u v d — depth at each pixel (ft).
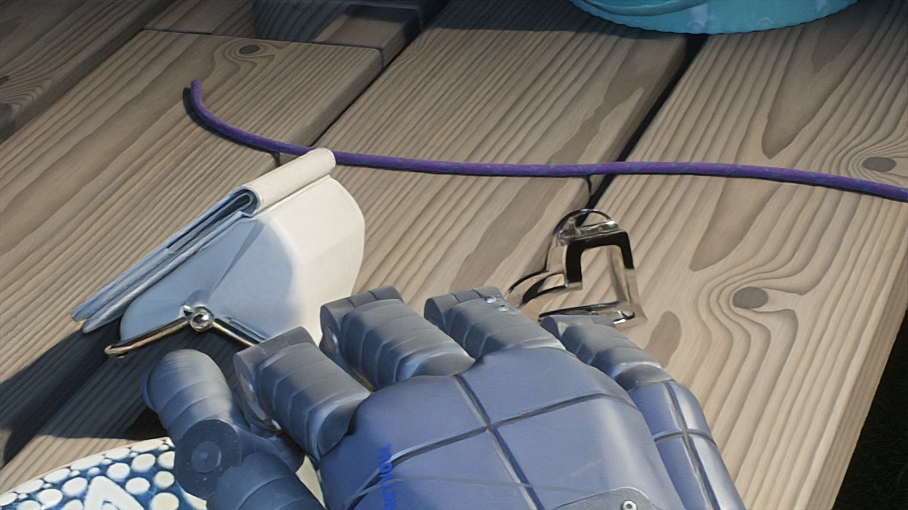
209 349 3.039
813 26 3.942
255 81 3.855
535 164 3.464
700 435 1.546
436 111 3.705
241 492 1.575
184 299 2.829
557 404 1.518
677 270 3.168
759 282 3.124
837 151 3.487
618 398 1.540
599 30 3.983
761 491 2.667
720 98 3.688
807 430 2.781
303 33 4.219
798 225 3.272
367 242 3.297
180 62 3.948
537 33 3.985
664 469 1.519
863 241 3.217
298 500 1.572
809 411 2.820
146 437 2.847
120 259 3.288
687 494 1.508
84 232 3.373
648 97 3.749
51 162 3.602
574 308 3.043
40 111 3.868
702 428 1.554
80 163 3.593
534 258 3.247
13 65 3.968
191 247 2.759
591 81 3.783
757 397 2.855
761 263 3.174
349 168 3.526
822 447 2.751
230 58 3.953
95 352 3.084
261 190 2.750
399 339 1.609
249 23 4.217
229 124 3.660
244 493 1.574
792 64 3.798
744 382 2.889
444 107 3.718
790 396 2.854
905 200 3.326
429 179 3.476
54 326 3.118
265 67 3.908
